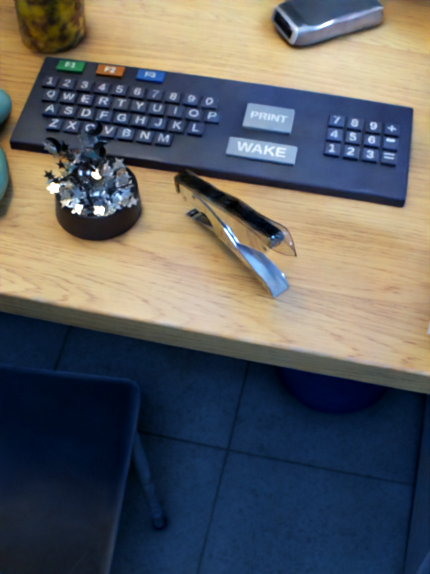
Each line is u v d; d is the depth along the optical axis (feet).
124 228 3.069
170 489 5.189
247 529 5.052
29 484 3.559
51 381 3.829
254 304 2.922
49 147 2.940
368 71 3.565
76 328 5.810
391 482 5.215
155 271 2.993
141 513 5.102
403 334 2.860
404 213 3.144
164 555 4.960
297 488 5.196
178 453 5.320
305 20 3.584
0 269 2.994
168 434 5.390
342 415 5.467
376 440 5.371
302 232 3.091
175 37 3.671
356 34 3.698
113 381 3.838
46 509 3.500
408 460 5.295
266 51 3.625
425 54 3.635
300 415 5.467
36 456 3.630
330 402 5.351
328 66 3.578
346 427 5.421
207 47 3.636
